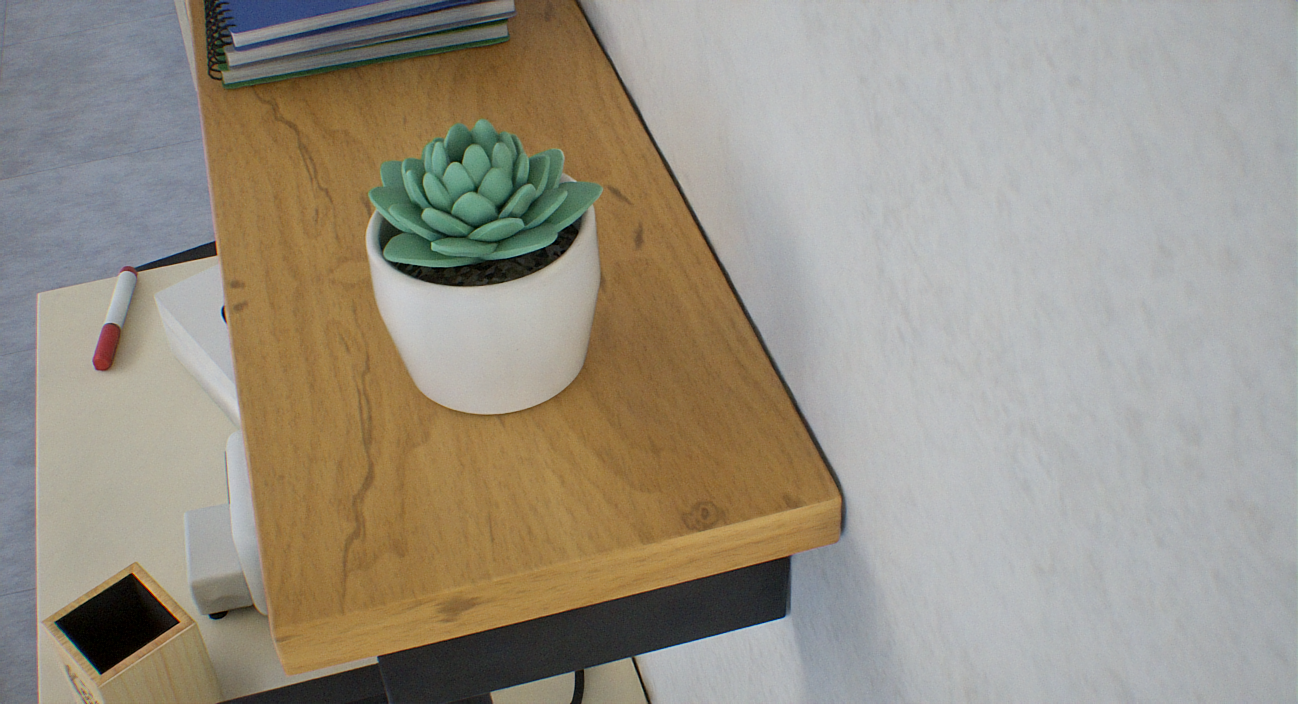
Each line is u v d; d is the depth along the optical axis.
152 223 3.119
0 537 2.480
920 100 0.414
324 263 0.662
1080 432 0.364
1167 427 0.323
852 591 0.573
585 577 0.539
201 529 1.200
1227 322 0.292
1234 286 0.288
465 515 0.550
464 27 0.785
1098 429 0.355
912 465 0.482
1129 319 0.330
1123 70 0.310
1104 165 0.326
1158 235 0.311
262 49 0.759
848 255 0.498
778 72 0.527
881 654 0.555
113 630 1.102
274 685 1.141
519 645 0.630
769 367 0.604
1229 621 0.314
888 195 0.453
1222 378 0.298
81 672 1.032
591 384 0.600
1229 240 0.286
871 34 0.438
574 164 0.711
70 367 1.418
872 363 0.498
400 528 0.546
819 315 0.541
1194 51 0.283
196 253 1.958
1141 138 0.309
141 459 1.325
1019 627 0.425
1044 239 0.361
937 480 0.463
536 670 0.643
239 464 1.169
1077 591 0.383
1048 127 0.347
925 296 0.442
